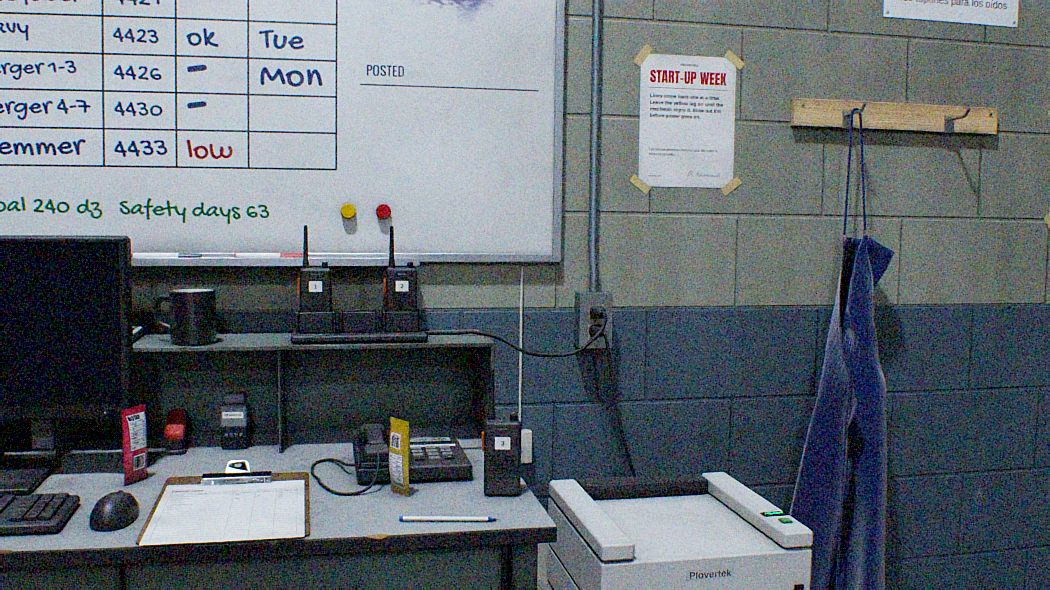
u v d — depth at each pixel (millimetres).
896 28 2132
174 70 1819
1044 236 2258
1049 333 2285
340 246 1912
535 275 2015
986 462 2280
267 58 1852
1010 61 2199
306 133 1879
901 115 2135
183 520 1353
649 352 2081
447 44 1919
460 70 1929
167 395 1876
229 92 1843
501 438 1497
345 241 1913
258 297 1906
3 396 1517
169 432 1720
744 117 2078
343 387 1945
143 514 1386
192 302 1694
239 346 1708
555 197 1987
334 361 1936
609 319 2003
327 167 1893
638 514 1710
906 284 2193
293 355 1919
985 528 2297
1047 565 2345
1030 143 2228
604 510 1731
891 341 2198
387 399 1965
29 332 1517
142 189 1827
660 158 2047
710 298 2098
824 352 2166
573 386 2053
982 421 2267
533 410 2040
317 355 1928
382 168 1915
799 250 2131
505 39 1941
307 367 1927
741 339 2122
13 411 1523
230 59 1838
